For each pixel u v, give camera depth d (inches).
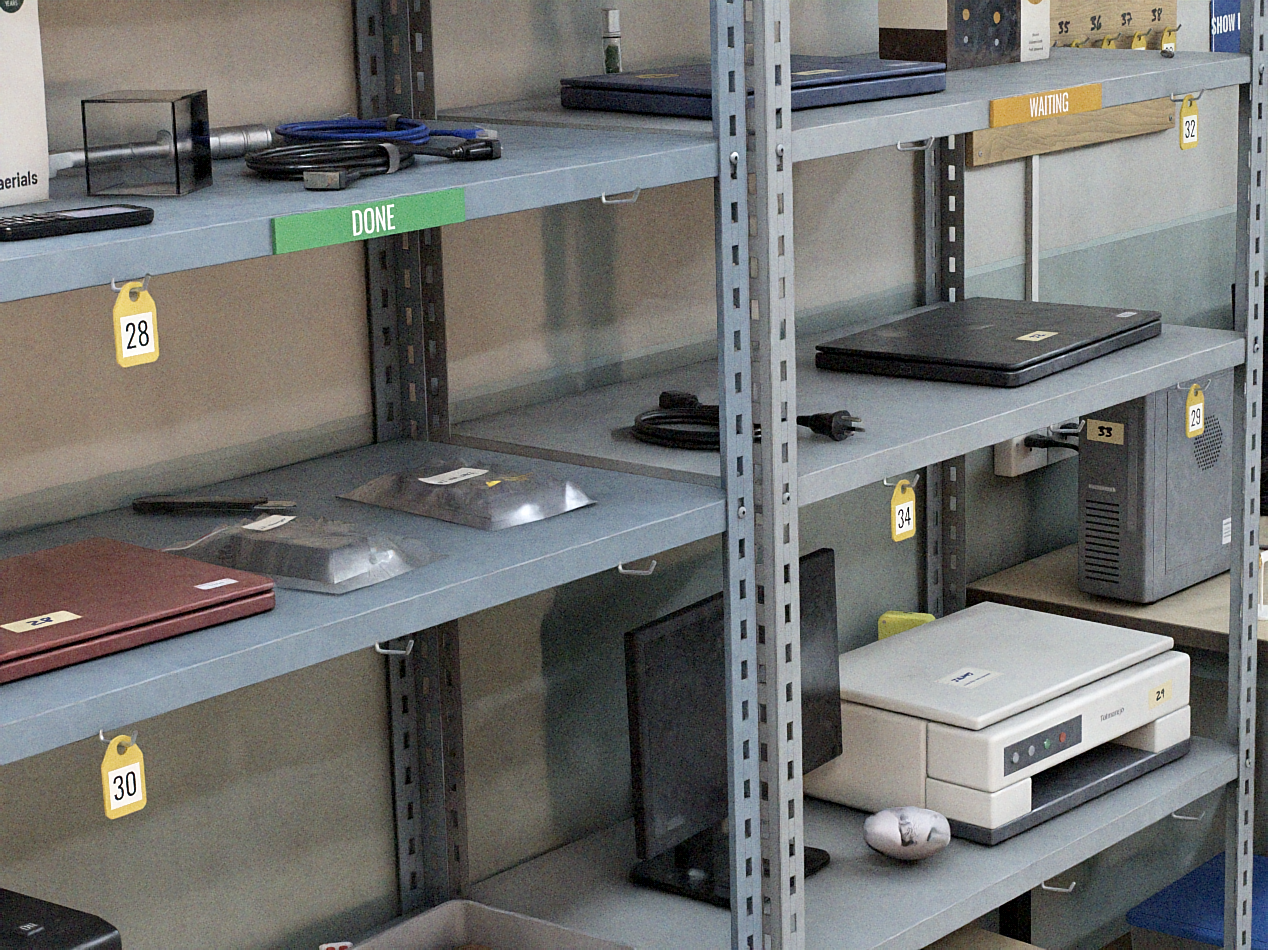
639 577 125.68
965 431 111.50
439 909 109.97
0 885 100.61
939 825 118.25
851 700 124.97
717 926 113.55
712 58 98.73
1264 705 172.88
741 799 103.06
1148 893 164.67
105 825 103.97
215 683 82.96
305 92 107.03
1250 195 126.45
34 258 76.11
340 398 110.38
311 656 85.80
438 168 92.54
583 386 121.24
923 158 138.35
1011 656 129.10
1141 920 144.99
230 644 84.21
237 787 108.75
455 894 117.49
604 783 125.59
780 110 99.93
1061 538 152.49
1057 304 131.62
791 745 105.00
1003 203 144.21
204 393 105.05
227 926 109.25
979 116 109.55
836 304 134.35
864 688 125.01
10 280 75.60
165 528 98.59
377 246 110.13
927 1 121.55
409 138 98.39
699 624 113.63
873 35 133.99
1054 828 123.36
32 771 101.08
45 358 99.27
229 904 109.19
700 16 124.14
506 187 89.80
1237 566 131.98
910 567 141.84
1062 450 149.21
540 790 122.34
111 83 99.99
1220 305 162.62
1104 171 151.24
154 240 79.18
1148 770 129.52
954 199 140.81
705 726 114.54
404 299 110.97
